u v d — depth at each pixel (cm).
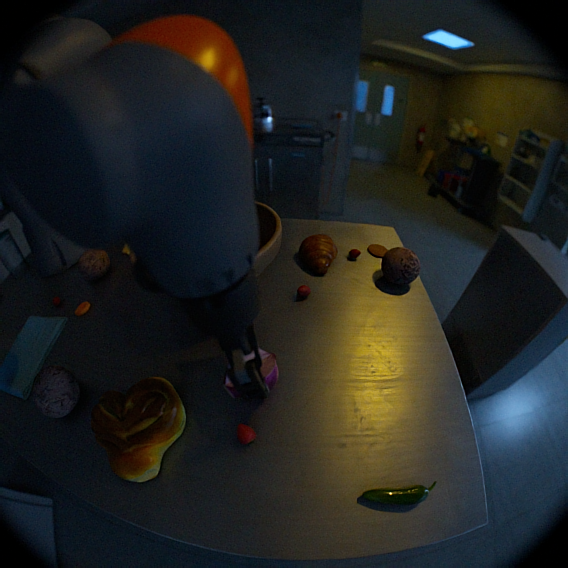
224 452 25.9
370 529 18.1
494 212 258.7
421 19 128.2
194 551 57.1
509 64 129.7
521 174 178.8
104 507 17.7
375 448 25.9
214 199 12.6
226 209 13.7
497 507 55.6
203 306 18.4
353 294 46.5
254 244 17.6
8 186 32.0
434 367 34.0
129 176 8.0
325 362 35.8
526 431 79.9
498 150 223.9
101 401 26.3
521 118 160.2
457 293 166.1
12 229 122.2
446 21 111.1
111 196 7.7
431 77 308.8
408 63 300.2
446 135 325.3
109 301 44.9
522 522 42.9
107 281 49.7
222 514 20.0
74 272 52.7
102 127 6.0
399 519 18.5
